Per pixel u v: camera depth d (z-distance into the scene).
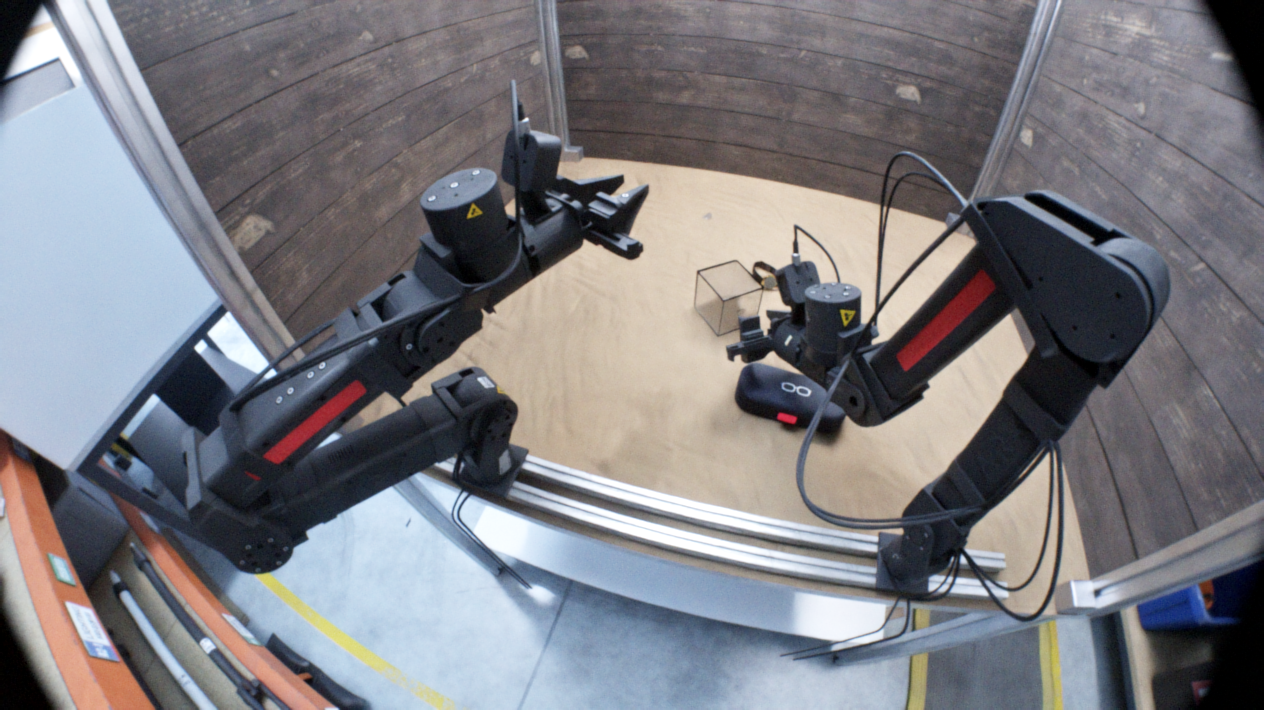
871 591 0.402
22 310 0.456
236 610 1.043
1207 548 0.187
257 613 1.060
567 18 0.882
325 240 0.533
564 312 0.734
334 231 0.545
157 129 0.242
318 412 0.275
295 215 0.470
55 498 0.611
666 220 0.921
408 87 0.594
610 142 1.120
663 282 0.777
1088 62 0.421
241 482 0.240
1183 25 0.227
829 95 0.839
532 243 0.359
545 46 0.922
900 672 0.936
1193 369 0.260
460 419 0.396
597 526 0.477
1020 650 0.876
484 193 0.290
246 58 0.324
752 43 0.813
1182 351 0.278
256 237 0.419
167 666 0.582
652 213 0.943
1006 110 0.667
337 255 0.562
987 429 0.249
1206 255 0.247
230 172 0.358
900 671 0.939
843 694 0.925
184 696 0.568
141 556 0.763
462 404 0.421
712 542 0.446
